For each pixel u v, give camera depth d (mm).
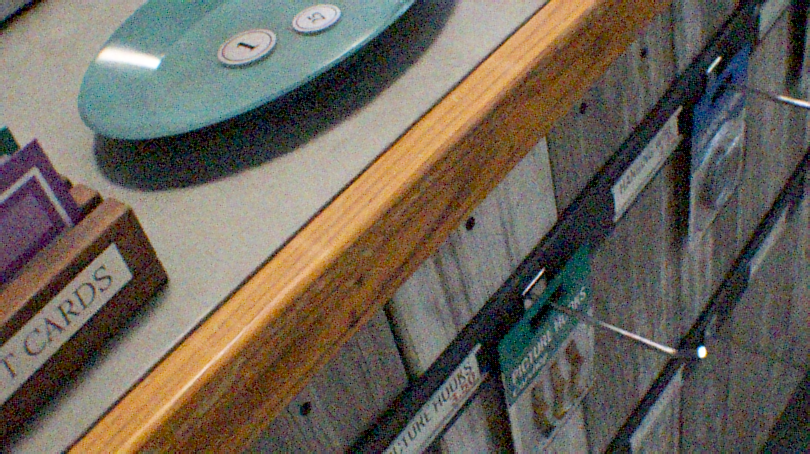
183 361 298
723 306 750
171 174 372
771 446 1226
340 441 405
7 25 512
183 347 303
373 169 348
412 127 366
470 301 444
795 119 776
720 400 868
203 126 352
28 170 290
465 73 381
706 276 711
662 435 757
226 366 298
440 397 441
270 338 310
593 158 498
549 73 391
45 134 416
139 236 310
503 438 521
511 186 440
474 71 382
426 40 405
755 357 926
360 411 409
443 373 436
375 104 378
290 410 371
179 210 355
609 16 416
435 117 364
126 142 396
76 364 302
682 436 808
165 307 318
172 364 298
